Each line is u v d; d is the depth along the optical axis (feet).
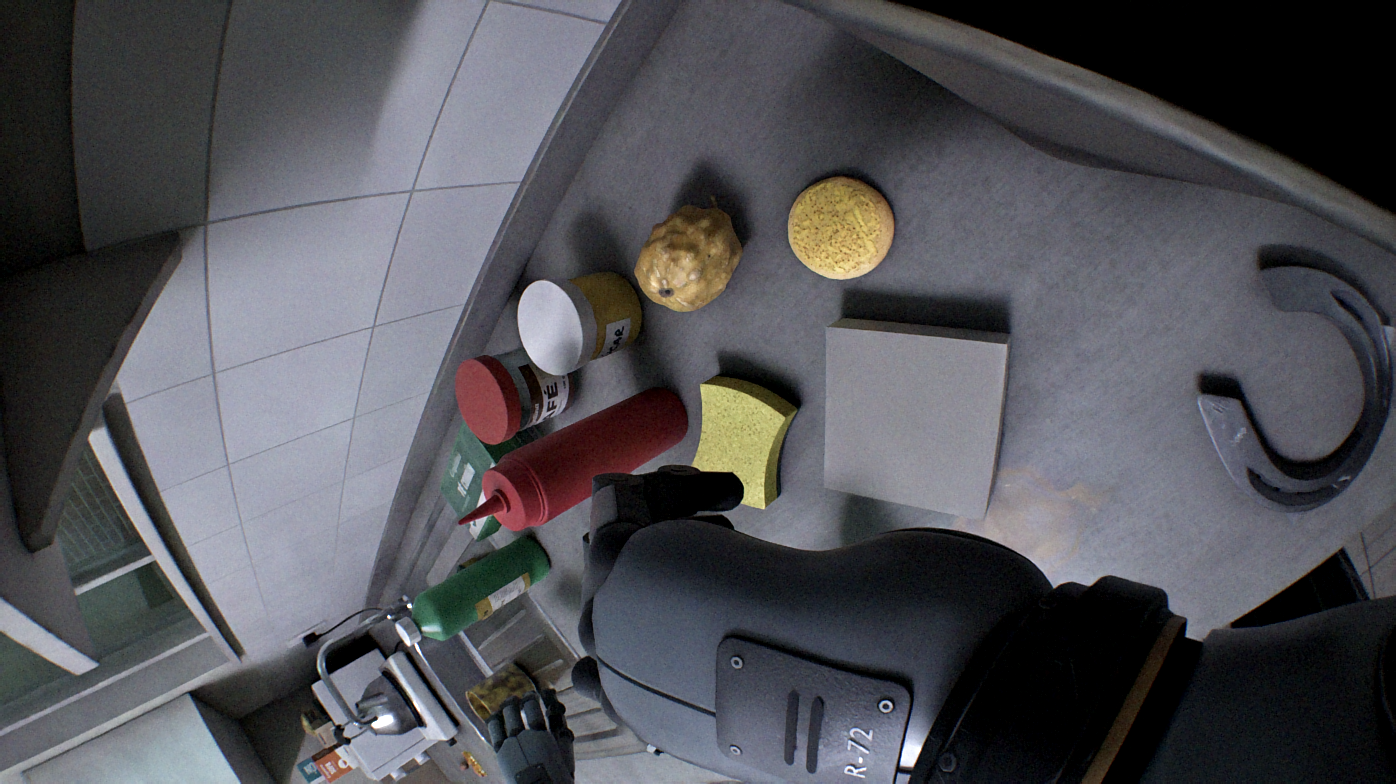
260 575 2.242
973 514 1.028
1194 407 0.772
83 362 0.567
